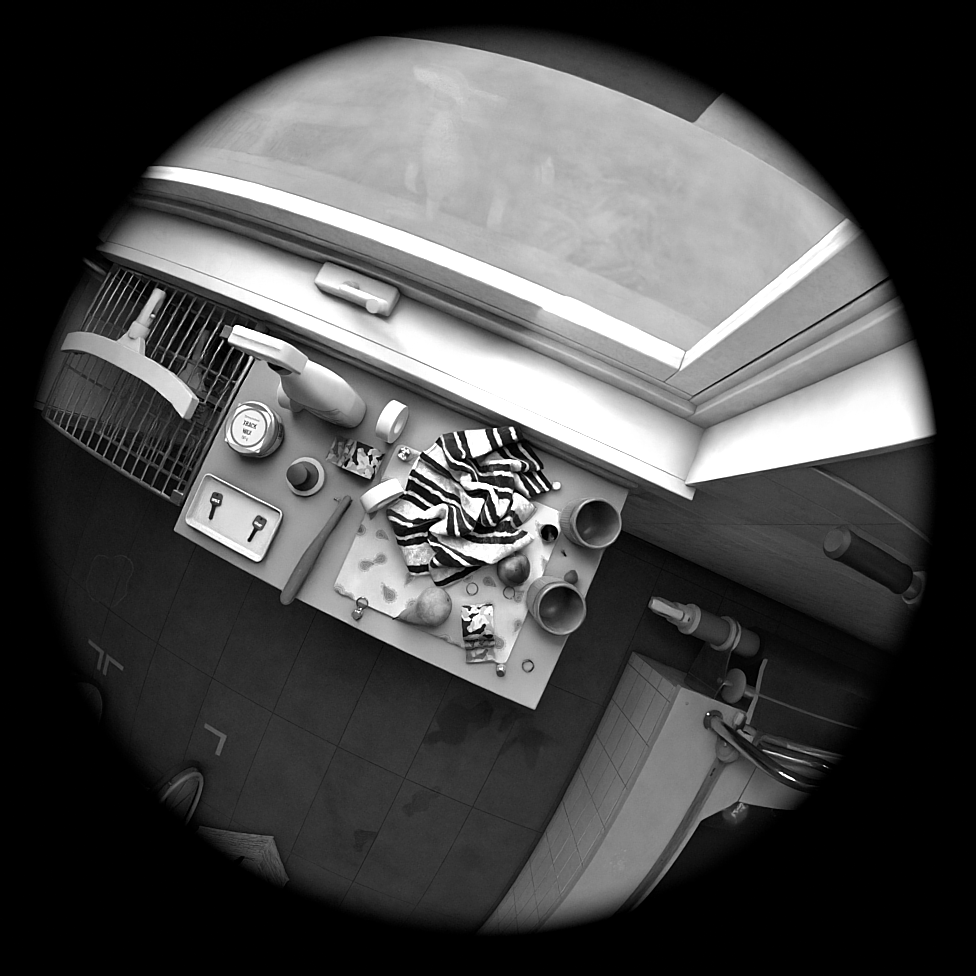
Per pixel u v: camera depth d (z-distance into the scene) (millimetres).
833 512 444
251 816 1444
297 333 685
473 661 654
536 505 684
